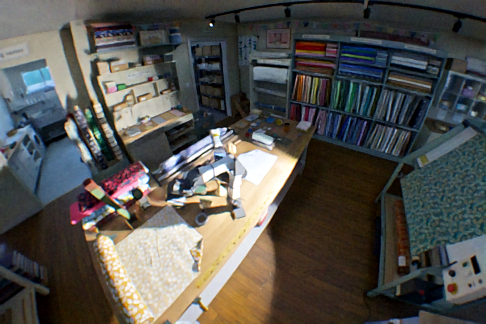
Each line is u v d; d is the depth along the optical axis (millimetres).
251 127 1988
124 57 1800
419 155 1291
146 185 1003
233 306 891
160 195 1027
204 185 1053
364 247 1295
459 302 254
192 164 1372
